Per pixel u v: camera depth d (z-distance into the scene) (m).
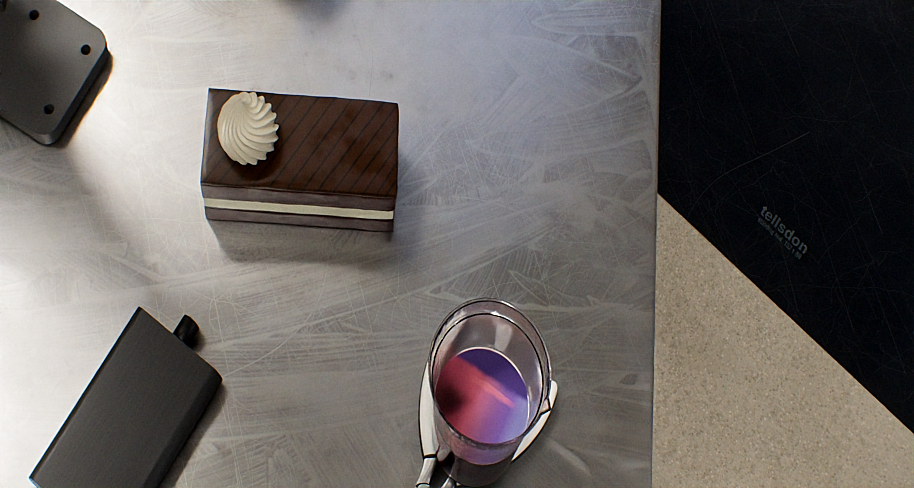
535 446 0.741
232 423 0.727
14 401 0.718
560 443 0.743
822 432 1.696
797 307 1.750
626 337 0.770
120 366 0.717
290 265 0.763
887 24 1.917
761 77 1.862
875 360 1.730
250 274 0.759
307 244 0.769
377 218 0.763
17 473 0.705
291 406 0.734
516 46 0.832
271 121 0.731
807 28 1.900
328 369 0.744
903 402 1.717
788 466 1.675
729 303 1.746
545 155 0.807
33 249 0.750
